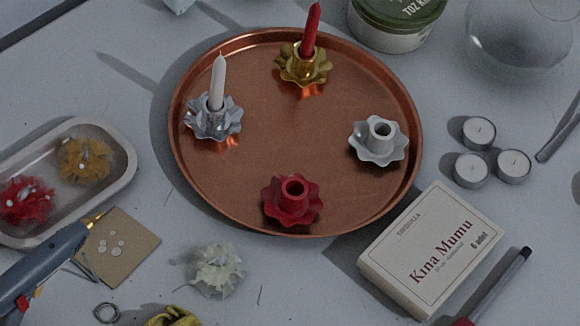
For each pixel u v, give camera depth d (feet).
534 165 3.828
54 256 3.086
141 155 3.640
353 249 3.548
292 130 3.770
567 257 3.638
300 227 3.562
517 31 4.166
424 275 3.406
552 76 4.064
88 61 3.824
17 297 3.027
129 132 3.684
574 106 3.999
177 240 3.482
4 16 3.859
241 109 3.741
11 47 3.816
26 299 3.041
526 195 3.754
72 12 3.935
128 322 3.307
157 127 3.709
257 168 3.665
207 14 4.012
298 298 3.425
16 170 3.515
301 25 4.042
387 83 3.914
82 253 3.179
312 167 3.696
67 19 3.914
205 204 3.568
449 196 3.580
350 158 3.737
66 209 3.480
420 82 3.967
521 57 4.096
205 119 3.676
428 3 3.914
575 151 3.886
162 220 3.515
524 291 3.545
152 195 3.561
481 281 3.545
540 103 3.986
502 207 3.714
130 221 3.489
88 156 3.494
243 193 3.604
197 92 3.806
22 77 3.750
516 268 3.544
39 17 4.019
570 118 3.966
